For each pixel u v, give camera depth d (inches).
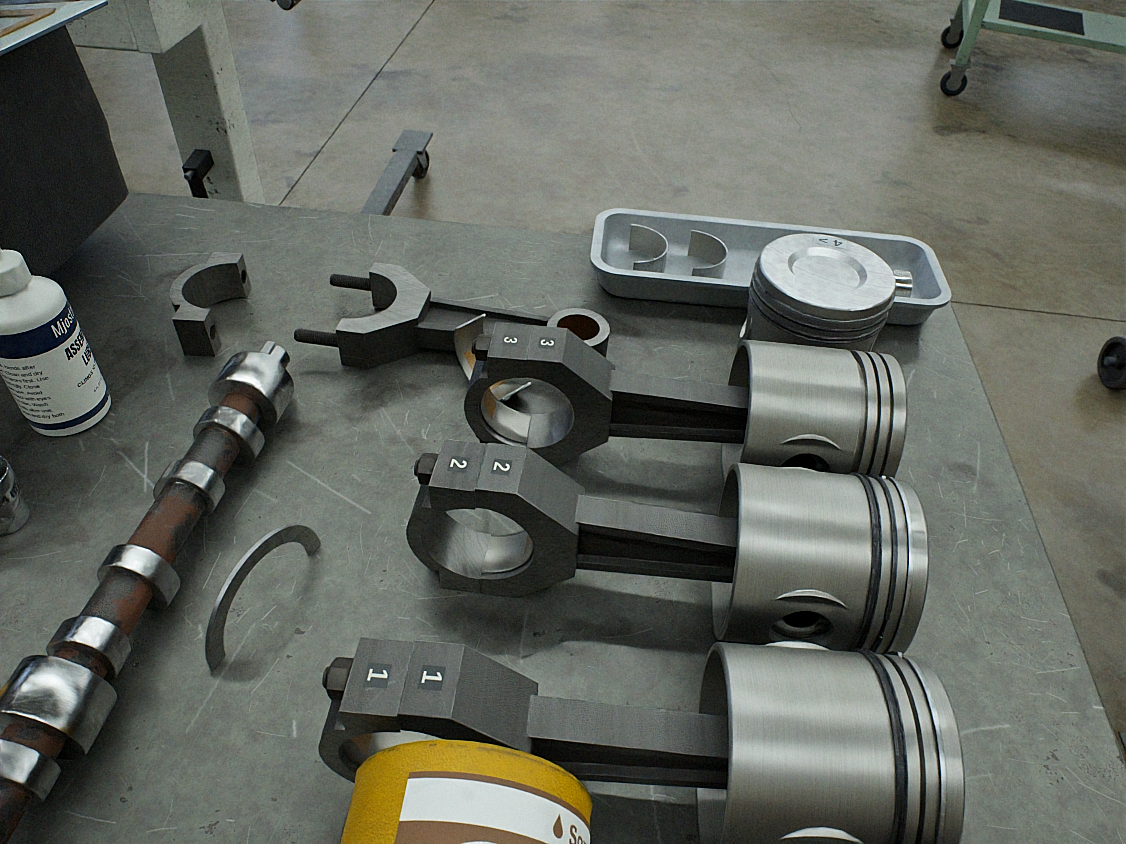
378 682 12.20
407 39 131.64
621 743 12.65
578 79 122.81
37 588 16.82
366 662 12.44
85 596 16.75
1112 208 102.36
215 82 45.50
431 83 119.03
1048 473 67.35
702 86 123.36
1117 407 73.98
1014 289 87.31
